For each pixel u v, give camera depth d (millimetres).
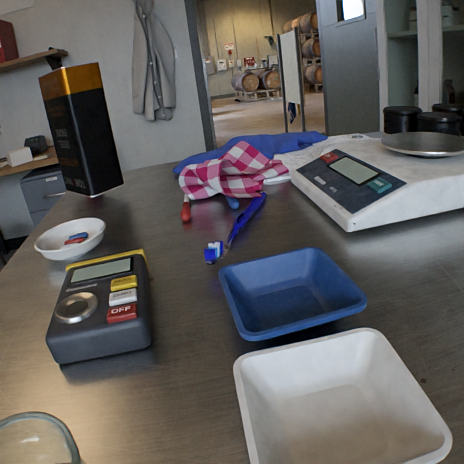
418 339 201
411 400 145
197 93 2429
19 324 266
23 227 2587
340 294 237
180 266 326
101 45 2186
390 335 209
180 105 2443
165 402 187
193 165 463
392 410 154
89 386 201
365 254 302
